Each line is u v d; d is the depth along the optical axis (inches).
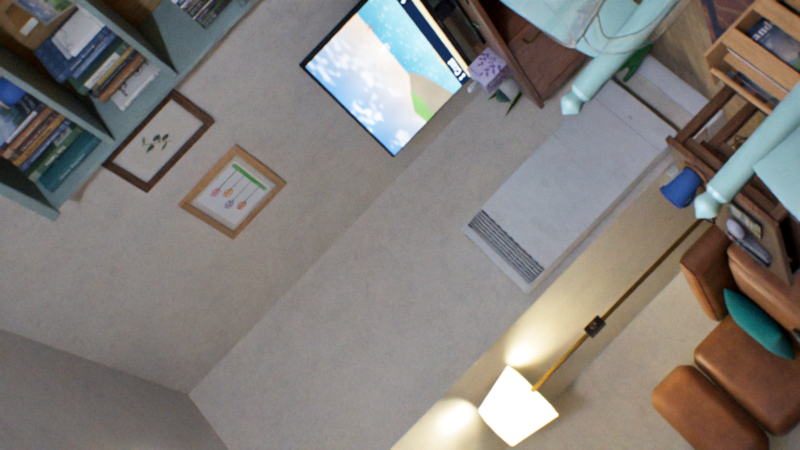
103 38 127.06
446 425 196.22
